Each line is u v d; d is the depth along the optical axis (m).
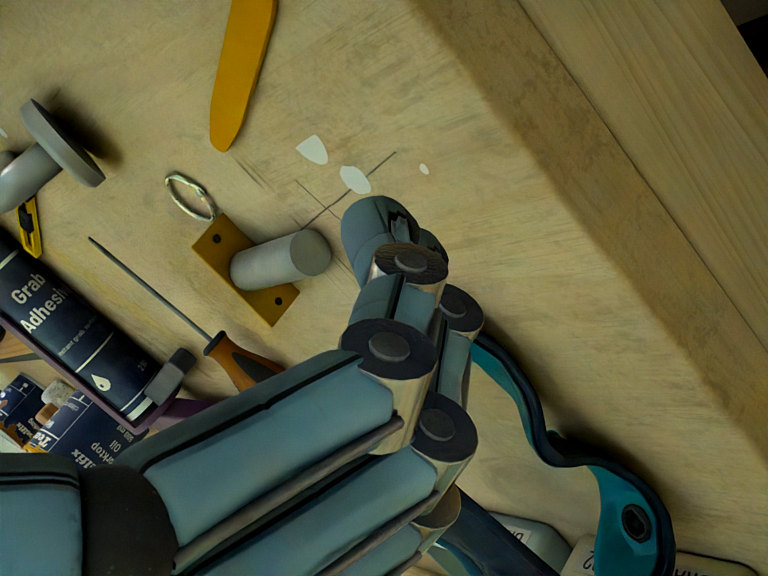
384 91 0.283
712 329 0.311
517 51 0.268
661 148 0.305
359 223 0.165
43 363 1.052
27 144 0.510
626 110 0.296
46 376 1.114
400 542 0.165
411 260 0.153
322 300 0.438
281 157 0.353
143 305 0.623
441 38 0.252
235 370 0.532
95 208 0.527
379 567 0.160
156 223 0.487
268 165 0.365
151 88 0.372
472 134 0.275
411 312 0.143
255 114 0.340
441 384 0.165
